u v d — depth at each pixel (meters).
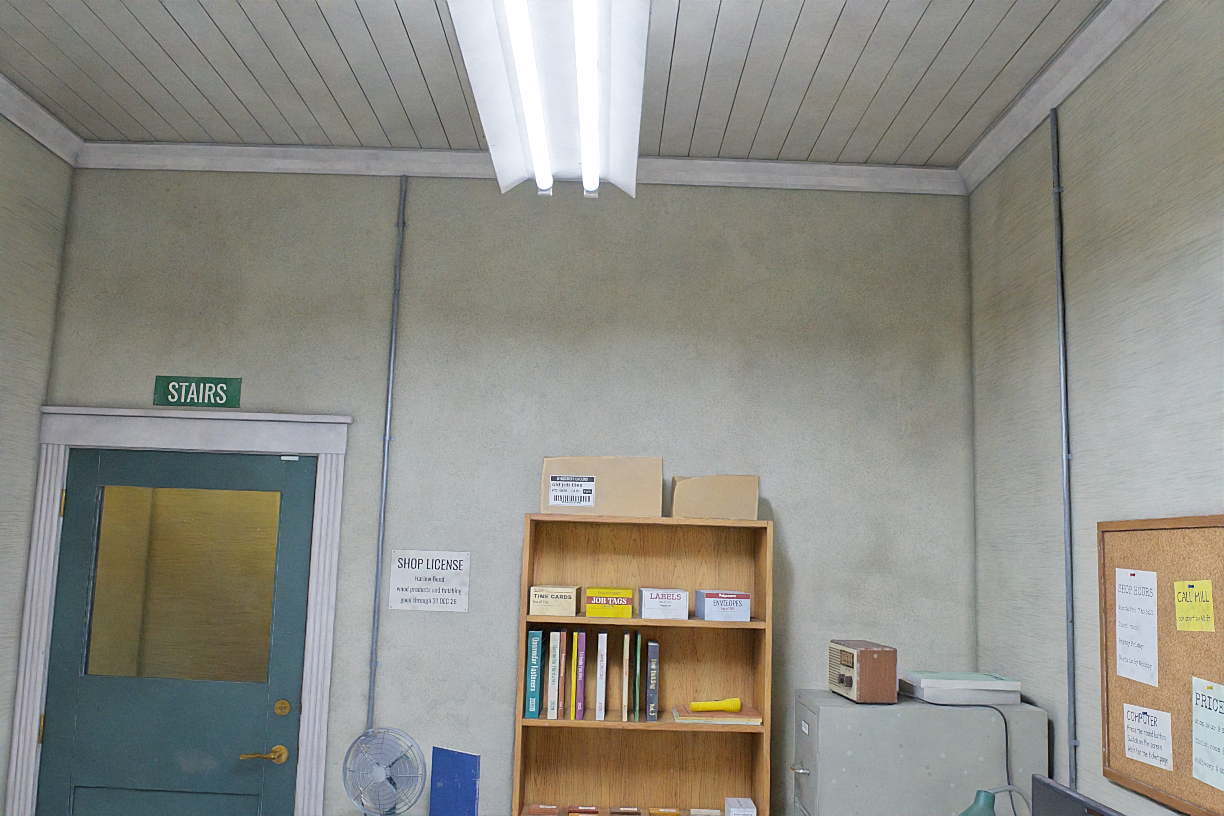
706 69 3.130
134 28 2.948
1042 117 3.176
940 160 3.756
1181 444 2.357
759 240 3.836
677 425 3.734
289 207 3.841
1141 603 2.487
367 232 3.829
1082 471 2.858
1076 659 2.849
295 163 3.843
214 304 3.785
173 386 3.739
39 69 3.224
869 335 3.788
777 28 2.853
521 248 3.824
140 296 3.788
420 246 3.823
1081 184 2.915
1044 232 3.164
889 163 3.804
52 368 3.747
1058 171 3.072
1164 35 2.475
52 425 3.696
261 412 3.729
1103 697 2.643
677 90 3.265
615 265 3.818
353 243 3.822
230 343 3.765
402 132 3.667
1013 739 2.941
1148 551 2.465
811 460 3.720
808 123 3.479
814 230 3.843
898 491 3.706
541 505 3.398
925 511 3.697
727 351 3.775
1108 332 2.731
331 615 3.611
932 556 3.674
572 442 3.723
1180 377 2.371
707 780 3.521
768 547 3.377
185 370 3.749
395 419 3.730
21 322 3.546
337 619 3.626
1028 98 3.177
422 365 3.759
